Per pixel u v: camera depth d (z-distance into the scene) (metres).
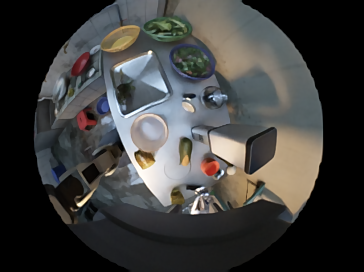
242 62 0.252
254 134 0.140
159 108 0.410
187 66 0.338
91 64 0.467
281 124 0.196
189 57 0.325
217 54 0.349
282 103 0.164
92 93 0.720
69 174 0.161
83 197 0.185
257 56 0.165
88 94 0.671
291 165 0.148
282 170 0.201
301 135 0.098
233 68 0.320
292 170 0.137
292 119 0.135
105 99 0.914
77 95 0.497
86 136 0.911
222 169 0.543
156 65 0.373
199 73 0.375
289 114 0.145
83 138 0.895
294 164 0.130
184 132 0.451
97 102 0.841
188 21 0.293
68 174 0.155
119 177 1.112
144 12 0.270
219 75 0.438
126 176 1.140
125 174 1.131
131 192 1.182
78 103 0.635
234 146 0.170
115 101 0.339
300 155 0.101
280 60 0.081
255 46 0.138
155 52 0.341
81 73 0.417
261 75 0.204
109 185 1.080
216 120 0.483
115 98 0.337
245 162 0.140
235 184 0.679
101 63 0.521
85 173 0.278
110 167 0.472
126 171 1.130
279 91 0.158
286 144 0.182
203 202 0.217
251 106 0.333
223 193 1.025
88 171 0.308
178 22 0.241
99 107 0.902
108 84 0.330
